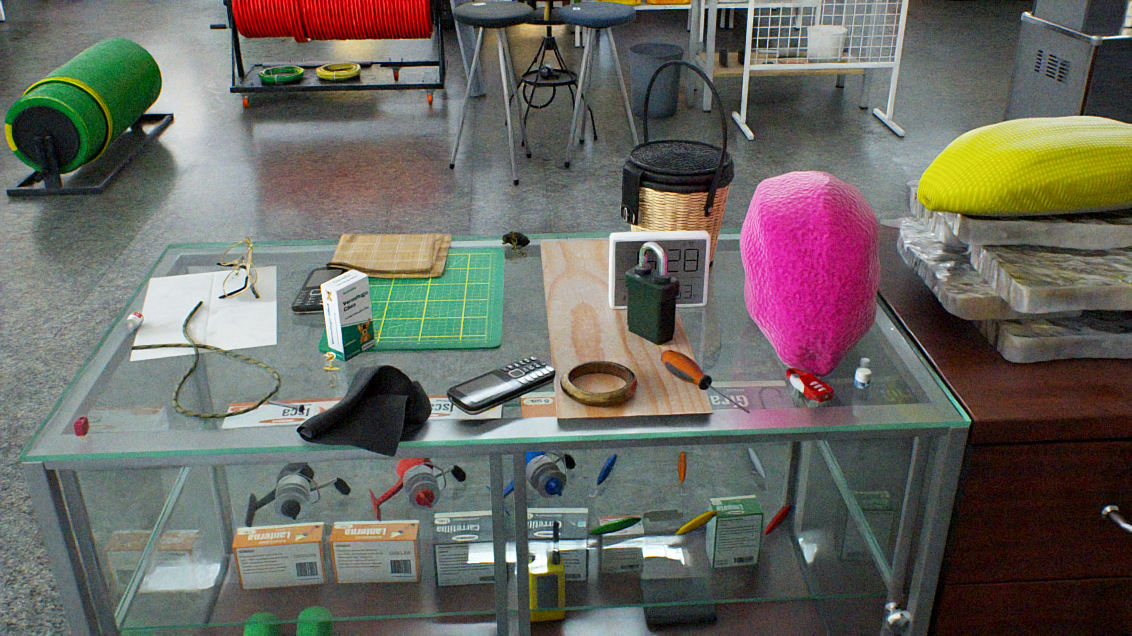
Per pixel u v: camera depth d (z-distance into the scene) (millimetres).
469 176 4516
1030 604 1244
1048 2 3469
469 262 1476
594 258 1492
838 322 1166
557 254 1505
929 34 6995
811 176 1235
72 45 6802
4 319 3328
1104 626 1268
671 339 1271
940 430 1119
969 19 7427
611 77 6014
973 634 1261
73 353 3128
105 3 8094
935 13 7622
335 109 5448
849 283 1162
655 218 1398
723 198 1406
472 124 5200
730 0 6631
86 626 1168
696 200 1373
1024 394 1159
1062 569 1222
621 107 5461
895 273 1445
